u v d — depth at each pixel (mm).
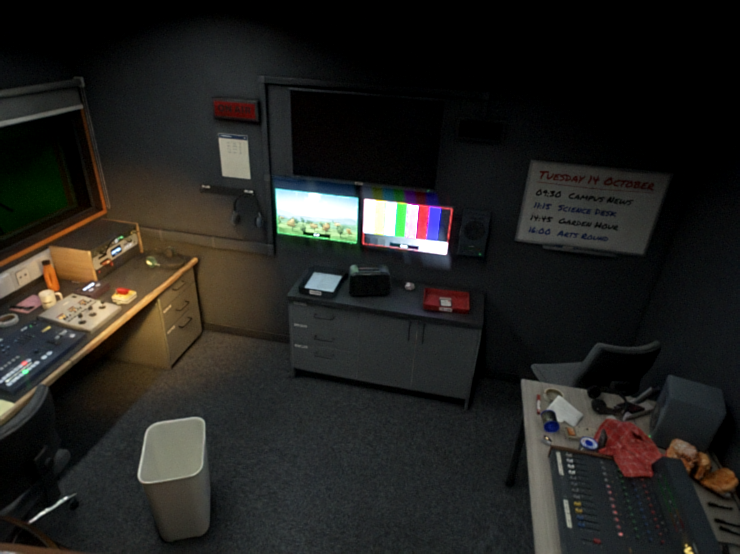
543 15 2602
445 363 3283
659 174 2826
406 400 3503
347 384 3628
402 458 3045
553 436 2251
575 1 2543
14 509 2133
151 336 3567
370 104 2934
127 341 3647
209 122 3296
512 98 2821
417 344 3261
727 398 2193
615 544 1726
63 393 3427
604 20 2553
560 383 3015
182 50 3110
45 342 2660
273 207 3488
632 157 2827
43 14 3053
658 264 3079
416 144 2985
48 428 2156
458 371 3290
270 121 3200
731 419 2142
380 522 2657
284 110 3145
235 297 3943
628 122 2748
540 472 2069
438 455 3077
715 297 2411
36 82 3072
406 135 2973
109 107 3406
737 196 2345
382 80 2930
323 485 2849
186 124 3339
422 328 3194
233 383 3587
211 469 2916
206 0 2938
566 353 3518
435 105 2856
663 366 2867
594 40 2604
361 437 3182
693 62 2554
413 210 3186
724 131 2553
